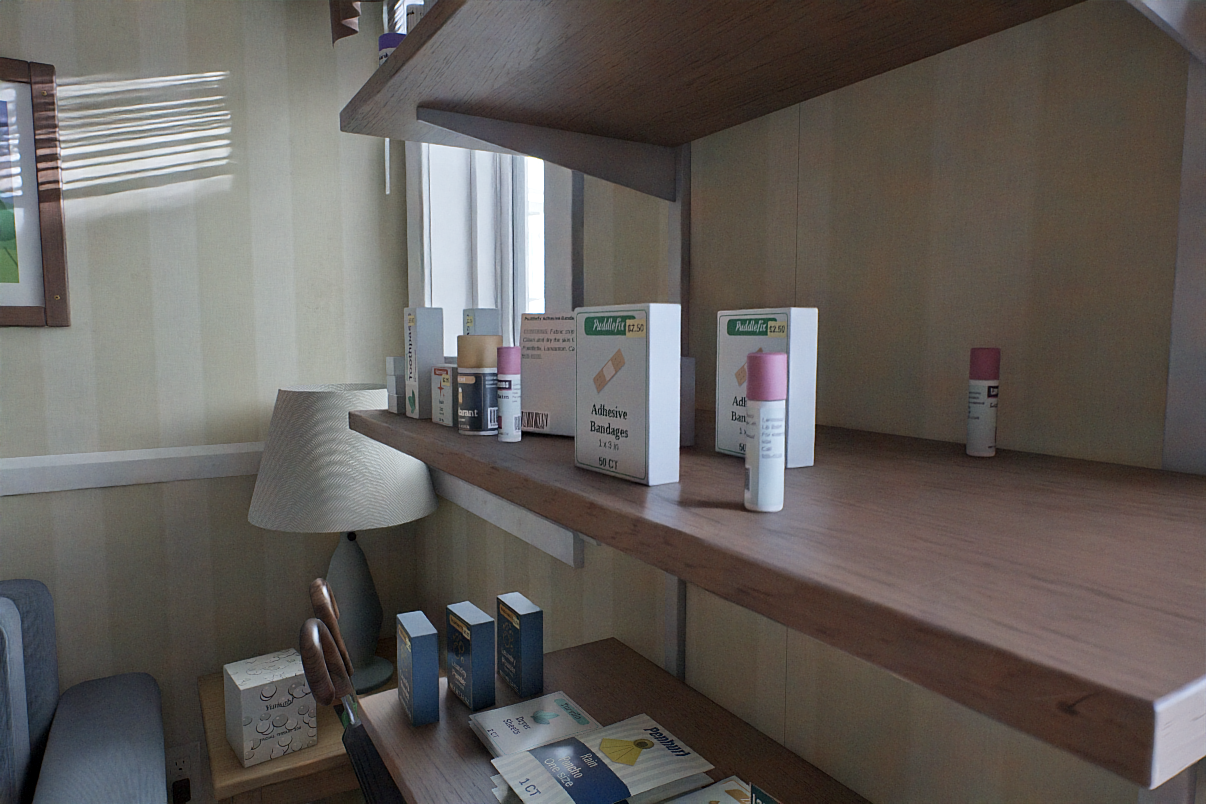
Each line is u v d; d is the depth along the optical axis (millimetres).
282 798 1181
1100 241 457
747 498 321
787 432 422
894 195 579
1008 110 501
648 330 366
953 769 559
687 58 535
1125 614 201
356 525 1260
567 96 620
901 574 235
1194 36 377
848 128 614
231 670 1194
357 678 1393
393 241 1606
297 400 1289
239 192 1448
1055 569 240
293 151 1491
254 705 1144
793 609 237
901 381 582
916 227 564
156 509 1418
